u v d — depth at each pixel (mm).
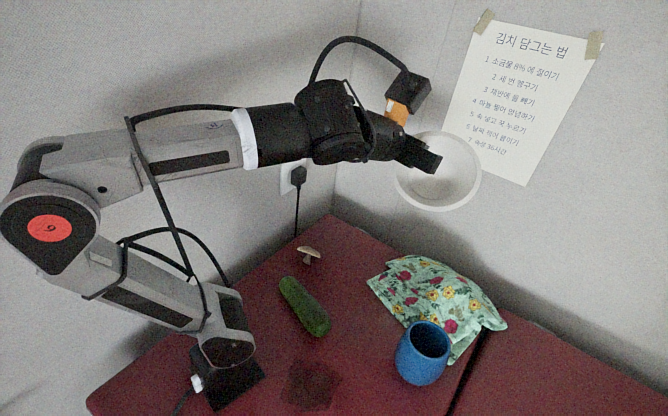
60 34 351
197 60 487
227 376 515
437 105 738
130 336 617
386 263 796
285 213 866
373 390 572
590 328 760
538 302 806
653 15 497
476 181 497
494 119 683
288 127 319
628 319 705
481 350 658
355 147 355
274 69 616
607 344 754
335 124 334
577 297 746
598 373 642
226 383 524
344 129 334
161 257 427
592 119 592
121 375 547
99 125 420
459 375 612
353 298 716
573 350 676
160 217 555
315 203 975
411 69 736
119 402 517
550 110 621
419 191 545
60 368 527
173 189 552
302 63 670
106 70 400
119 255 359
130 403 518
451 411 585
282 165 753
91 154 270
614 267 676
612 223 645
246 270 835
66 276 313
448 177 546
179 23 444
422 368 535
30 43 336
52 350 502
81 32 365
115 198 287
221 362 464
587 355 670
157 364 567
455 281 693
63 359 524
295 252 802
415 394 575
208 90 524
